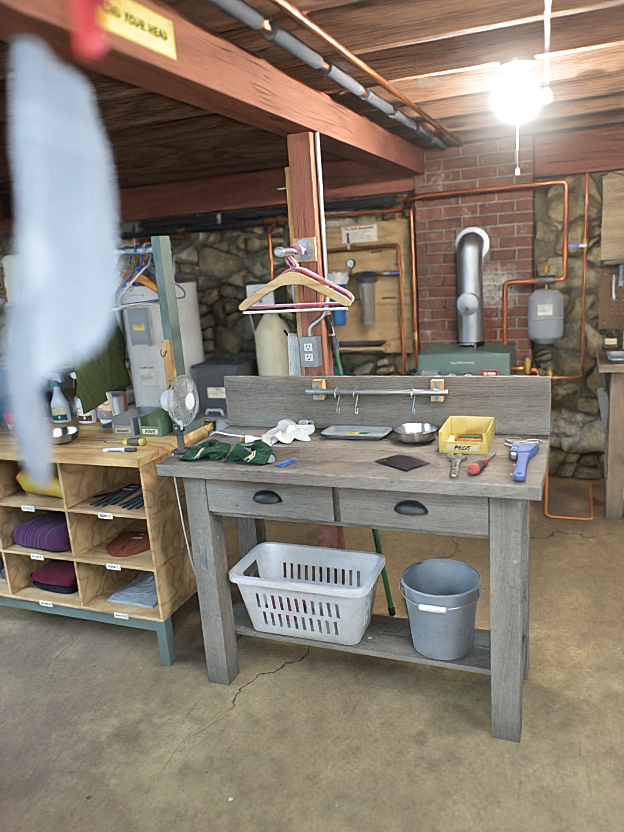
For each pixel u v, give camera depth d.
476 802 1.802
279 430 2.396
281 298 4.199
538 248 3.954
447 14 1.819
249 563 2.441
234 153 3.844
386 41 1.892
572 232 3.818
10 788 1.969
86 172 0.543
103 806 1.878
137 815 1.839
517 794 1.818
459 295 3.894
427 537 3.479
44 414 0.611
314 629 2.282
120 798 1.902
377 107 2.545
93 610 2.569
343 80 2.139
